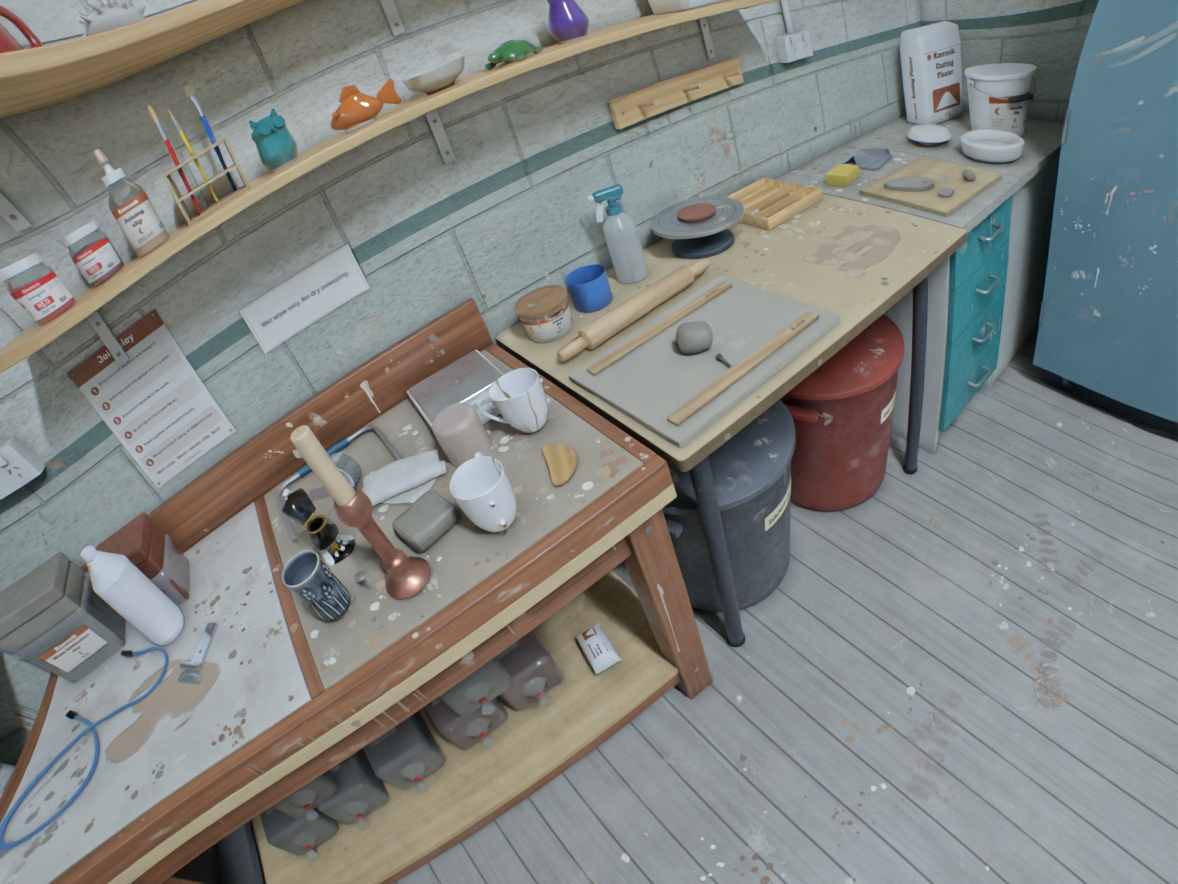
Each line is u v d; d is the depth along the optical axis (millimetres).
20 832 673
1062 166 1218
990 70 1439
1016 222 1447
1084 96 1095
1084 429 1503
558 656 1358
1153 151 1054
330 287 1087
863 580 1435
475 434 998
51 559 869
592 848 1129
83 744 759
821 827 1024
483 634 834
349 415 1198
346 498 736
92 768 712
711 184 1497
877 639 1304
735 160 1506
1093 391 1537
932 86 1609
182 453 1033
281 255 1010
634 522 914
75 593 853
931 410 1568
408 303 1196
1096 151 1135
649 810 1167
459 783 1168
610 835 1143
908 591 1366
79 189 751
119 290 705
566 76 1161
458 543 891
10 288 652
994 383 1769
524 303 1246
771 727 1233
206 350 994
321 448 699
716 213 1325
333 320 1121
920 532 1477
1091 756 927
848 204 1372
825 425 1396
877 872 917
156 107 767
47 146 708
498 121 1130
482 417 1085
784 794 1106
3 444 810
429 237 1161
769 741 1210
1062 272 1380
